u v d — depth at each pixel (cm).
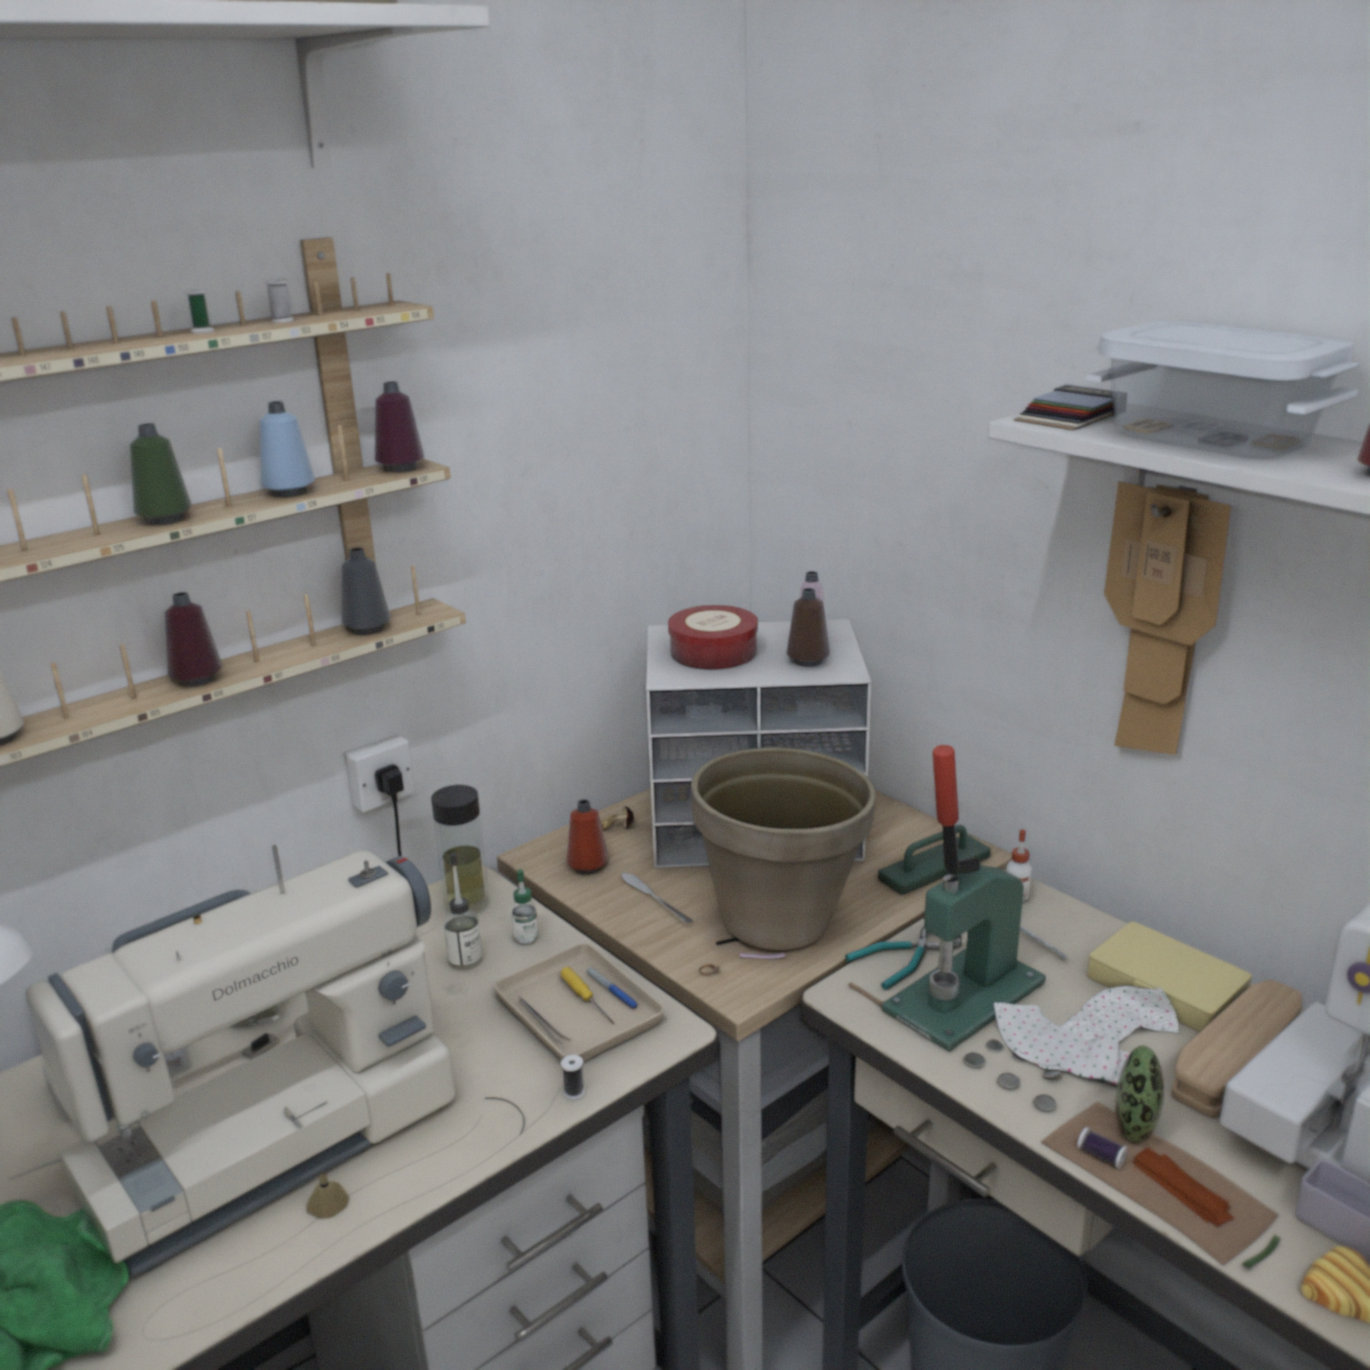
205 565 162.2
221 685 158.2
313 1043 149.1
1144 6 147.0
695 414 208.4
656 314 197.3
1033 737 190.3
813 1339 208.2
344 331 155.0
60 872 161.4
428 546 182.8
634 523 206.7
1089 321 163.8
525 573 195.4
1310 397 134.5
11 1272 123.4
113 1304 127.1
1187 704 169.2
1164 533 159.2
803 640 187.5
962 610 193.5
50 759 156.5
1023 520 180.4
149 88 142.0
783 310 203.3
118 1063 124.7
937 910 155.8
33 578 149.1
